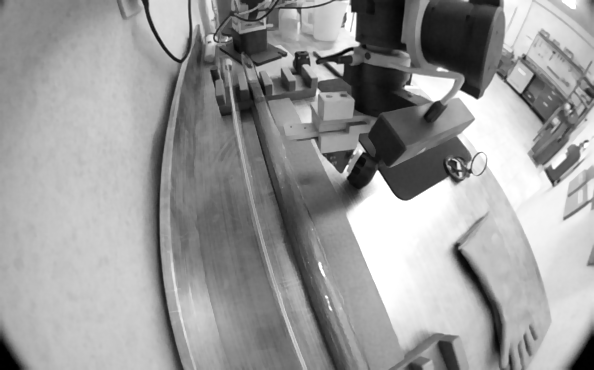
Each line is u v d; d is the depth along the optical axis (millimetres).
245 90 337
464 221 248
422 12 89
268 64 480
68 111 80
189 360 95
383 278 209
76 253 69
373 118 181
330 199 261
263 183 283
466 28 70
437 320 168
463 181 292
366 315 176
